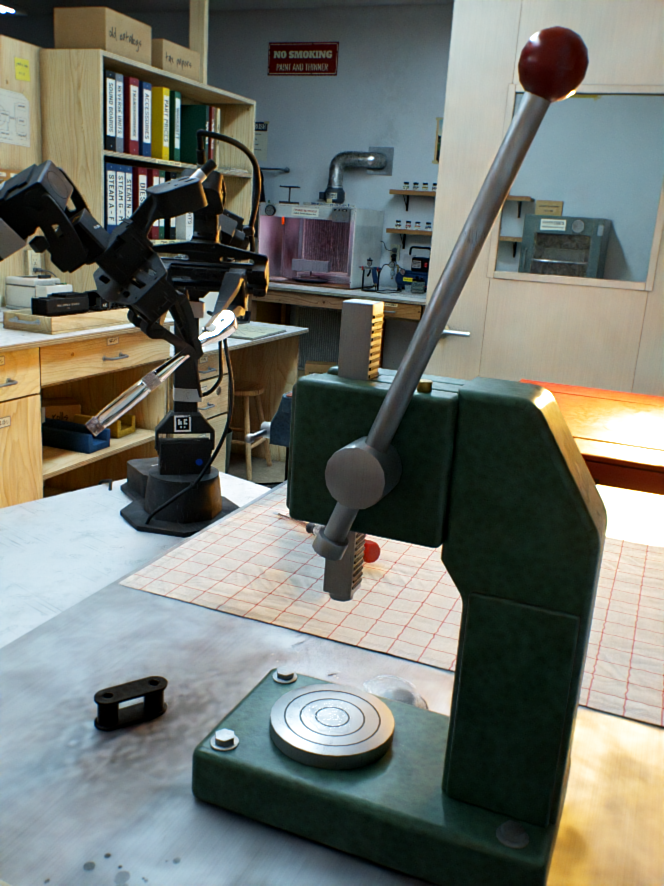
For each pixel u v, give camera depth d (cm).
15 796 62.0
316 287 565.6
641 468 153.8
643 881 57.9
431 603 97.6
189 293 139.9
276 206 569.7
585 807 64.9
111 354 296.9
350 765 60.3
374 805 56.9
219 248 96.6
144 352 315.4
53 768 65.3
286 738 61.4
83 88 323.4
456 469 52.8
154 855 57.2
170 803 62.3
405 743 63.8
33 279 316.3
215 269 96.1
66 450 306.6
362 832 57.1
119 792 63.1
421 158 582.9
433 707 76.9
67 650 82.5
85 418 329.0
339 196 595.6
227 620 90.7
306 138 611.7
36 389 264.4
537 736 54.4
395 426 50.6
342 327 55.9
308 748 60.4
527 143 44.2
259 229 578.3
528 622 52.9
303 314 627.5
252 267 96.1
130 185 349.4
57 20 328.4
